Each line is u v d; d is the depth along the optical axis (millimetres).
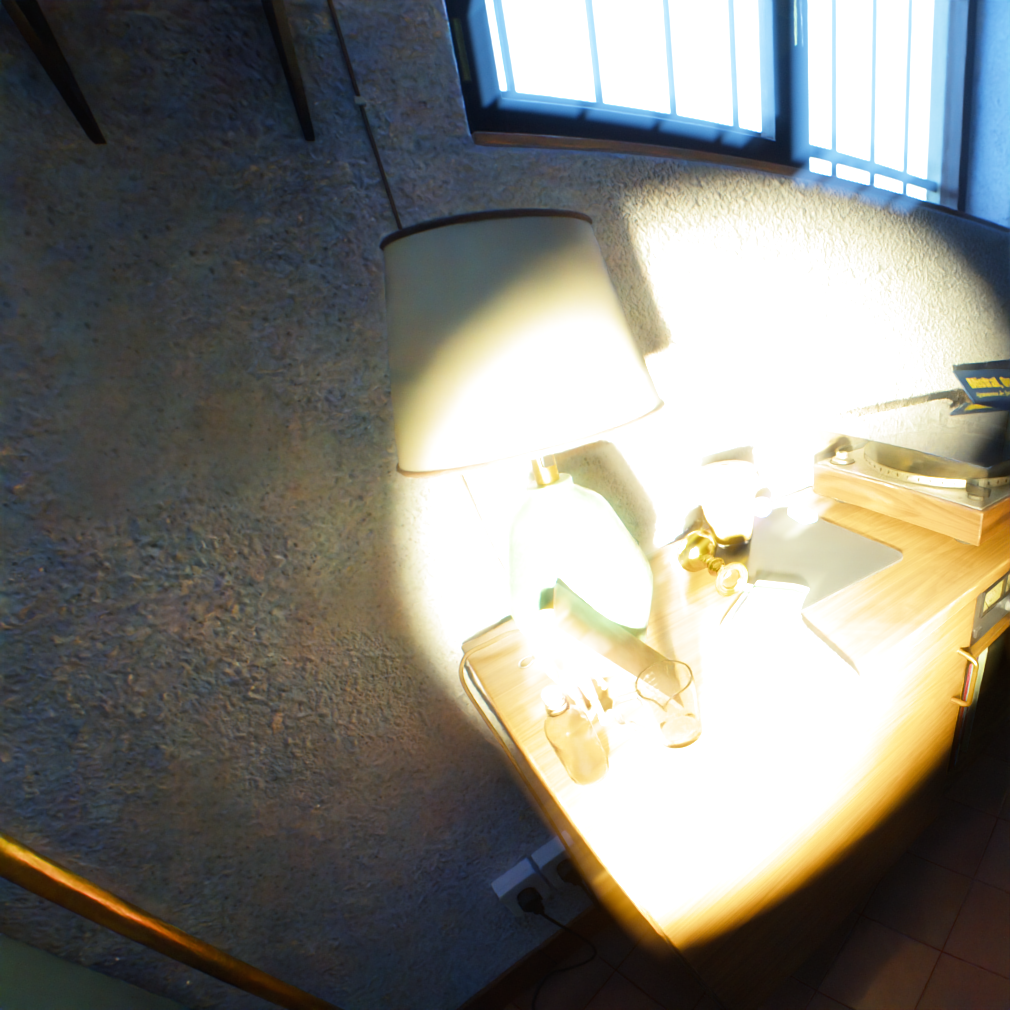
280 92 223
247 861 417
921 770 851
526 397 303
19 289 160
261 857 430
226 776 382
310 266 301
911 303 996
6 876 146
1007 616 1002
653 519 764
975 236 1049
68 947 271
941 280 1033
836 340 889
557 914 899
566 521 427
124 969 316
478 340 273
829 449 1011
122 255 198
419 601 522
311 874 488
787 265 729
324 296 321
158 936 221
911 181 1110
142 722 305
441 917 679
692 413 734
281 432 340
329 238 302
